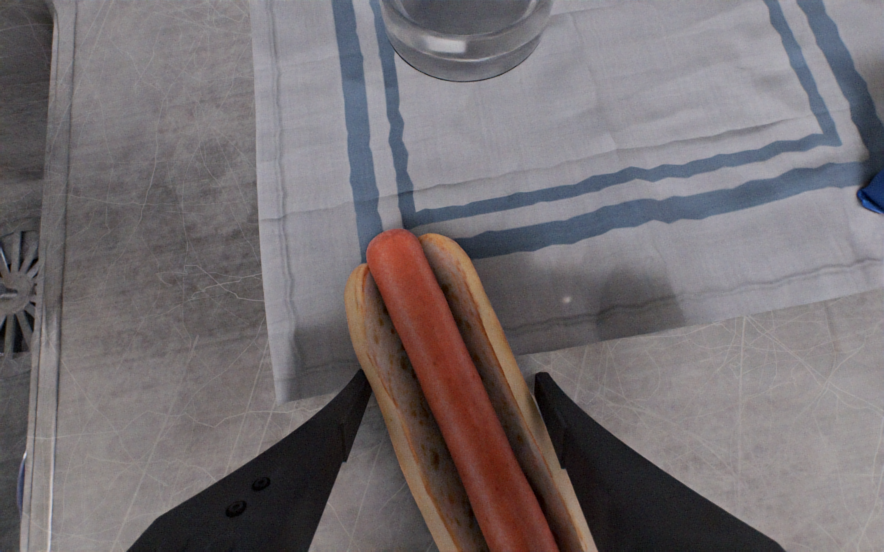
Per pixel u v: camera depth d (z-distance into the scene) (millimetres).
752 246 142
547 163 155
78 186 162
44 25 222
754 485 126
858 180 147
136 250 154
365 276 110
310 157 160
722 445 129
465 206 152
